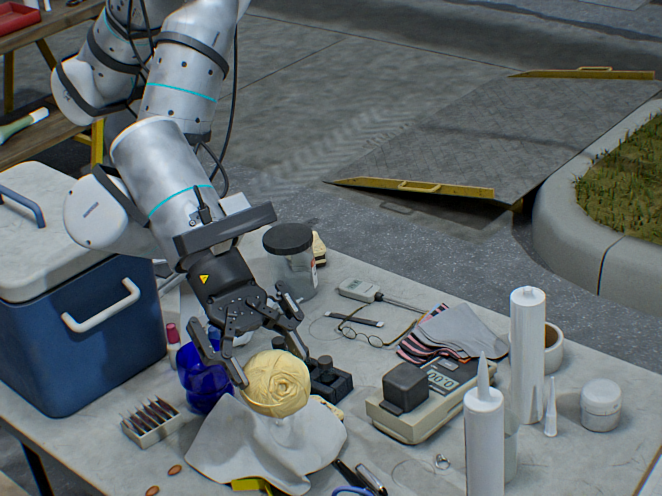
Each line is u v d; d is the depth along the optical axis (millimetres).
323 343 1733
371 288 1830
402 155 3911
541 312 1407
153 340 1707
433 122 4188
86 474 1503
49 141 3734
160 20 1528
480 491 1282
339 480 1448
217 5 1419
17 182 1759
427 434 1493
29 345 1532
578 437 1470
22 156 3661
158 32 1559
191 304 1692
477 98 4345
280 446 1426
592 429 1474
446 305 1704
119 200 1286
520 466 1433
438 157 3795
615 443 1450
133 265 1619
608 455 1431
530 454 1452
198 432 1512
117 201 1288
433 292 1831
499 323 1732
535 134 3771
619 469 1404
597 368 1601
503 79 4512
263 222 1219
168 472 1485
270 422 1529
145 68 1543
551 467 1424
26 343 1531
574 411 1520
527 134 3791
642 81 4041
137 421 1547
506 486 1402
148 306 1673
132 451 1540
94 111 1697
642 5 5252
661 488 1356
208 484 1464
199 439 1504
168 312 1859
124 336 1655
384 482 1435
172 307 1871
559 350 1593
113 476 1495
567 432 1482
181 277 1940
